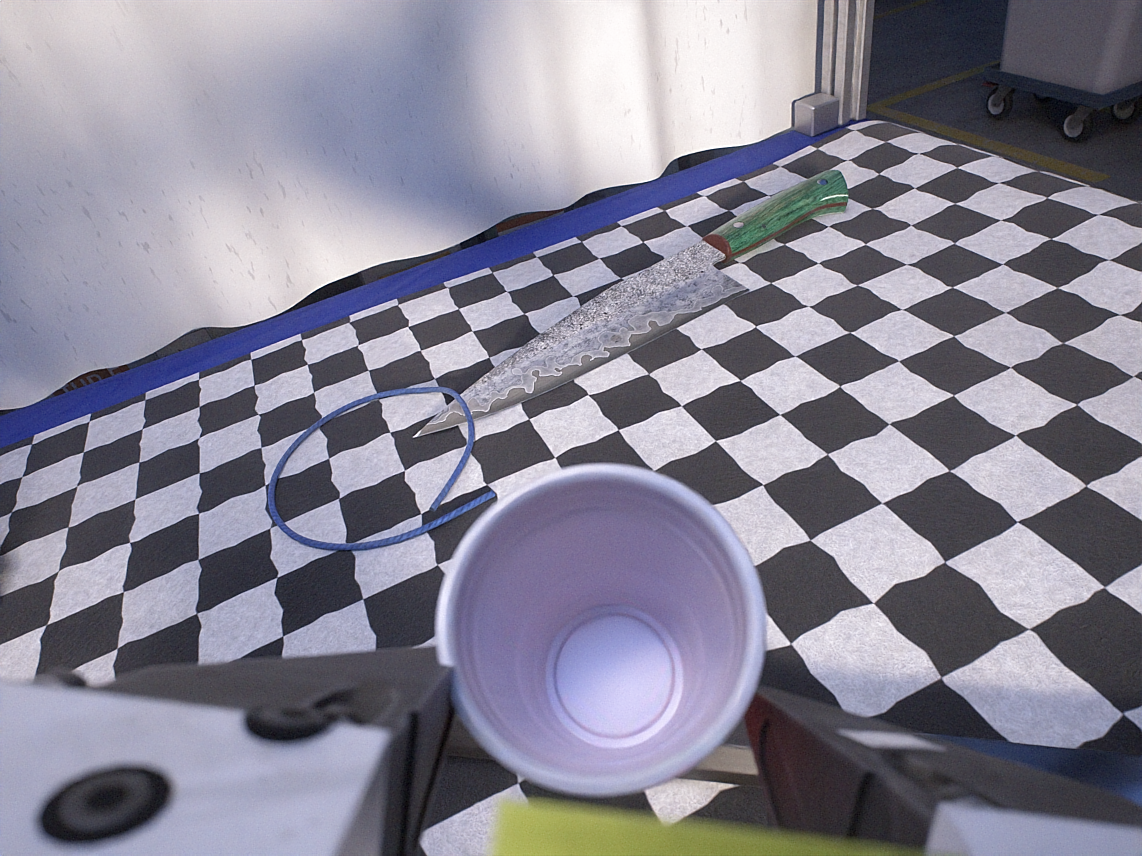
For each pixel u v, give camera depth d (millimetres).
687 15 611
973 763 90
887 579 297
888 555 306
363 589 345
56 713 61
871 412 373
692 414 397
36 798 52
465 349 490
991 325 408
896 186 547
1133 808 79
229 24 490
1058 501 311
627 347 454
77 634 356
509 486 380
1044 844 62
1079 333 390
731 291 480
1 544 421
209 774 57
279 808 54
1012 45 2289
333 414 455
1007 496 318
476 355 482
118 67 463
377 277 940
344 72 528
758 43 625
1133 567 282
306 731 62
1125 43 2006
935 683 262
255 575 365
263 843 51
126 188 517
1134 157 2109
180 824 51
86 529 417
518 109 591
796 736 103
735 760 236
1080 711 245
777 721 111
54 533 420
